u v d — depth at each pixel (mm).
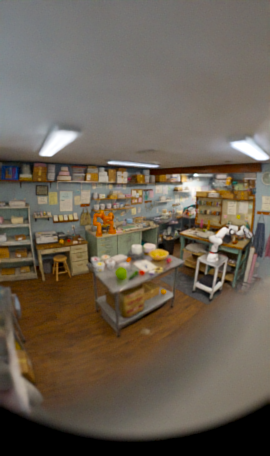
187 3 217
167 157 2546
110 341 1488
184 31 304
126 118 957
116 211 4426
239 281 2295
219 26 263
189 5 222
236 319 113
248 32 252
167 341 1474
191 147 1732
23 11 202
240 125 928
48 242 3007
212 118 877
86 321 1829
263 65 355
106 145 1731
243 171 2874
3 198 2804
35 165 3008
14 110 724
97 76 524
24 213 3038
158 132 1235
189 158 2577
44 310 1894
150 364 125
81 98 688
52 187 3452
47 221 3357
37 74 465
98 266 1891
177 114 867
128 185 4666
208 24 266
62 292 2467
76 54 396
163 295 2199
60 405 51
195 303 2218
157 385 91
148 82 567
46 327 1549
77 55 401
